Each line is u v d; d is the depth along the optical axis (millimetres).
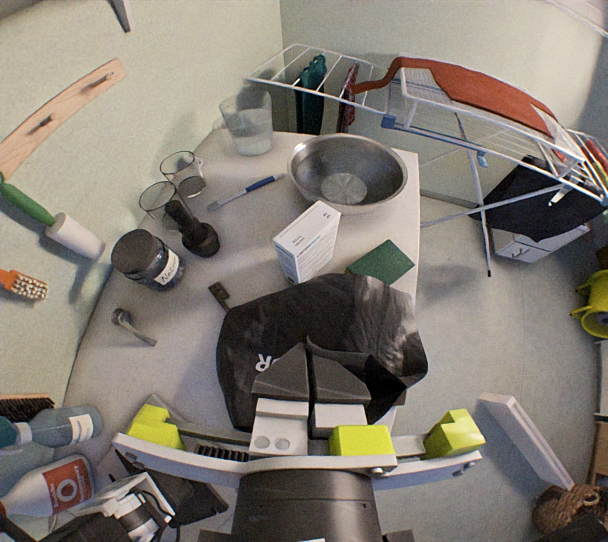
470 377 1055
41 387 248
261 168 539
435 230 1469
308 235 280
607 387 804
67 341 317
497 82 606
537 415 904
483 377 1049
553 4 286
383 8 576
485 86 559
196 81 474
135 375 330
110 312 379
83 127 263
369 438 75
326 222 288
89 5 141
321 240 311
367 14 616
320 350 141
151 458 63
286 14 666
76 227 278
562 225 745
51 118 172
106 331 362
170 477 219
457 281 1309
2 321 191
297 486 54
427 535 634
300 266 317
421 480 75
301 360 130
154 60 326
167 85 396
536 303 1227
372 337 315
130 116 347
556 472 564
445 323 1198
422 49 706
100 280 393
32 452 189
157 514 143
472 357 1104
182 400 317
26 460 170
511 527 562
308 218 291
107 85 256
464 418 88
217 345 350
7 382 184
